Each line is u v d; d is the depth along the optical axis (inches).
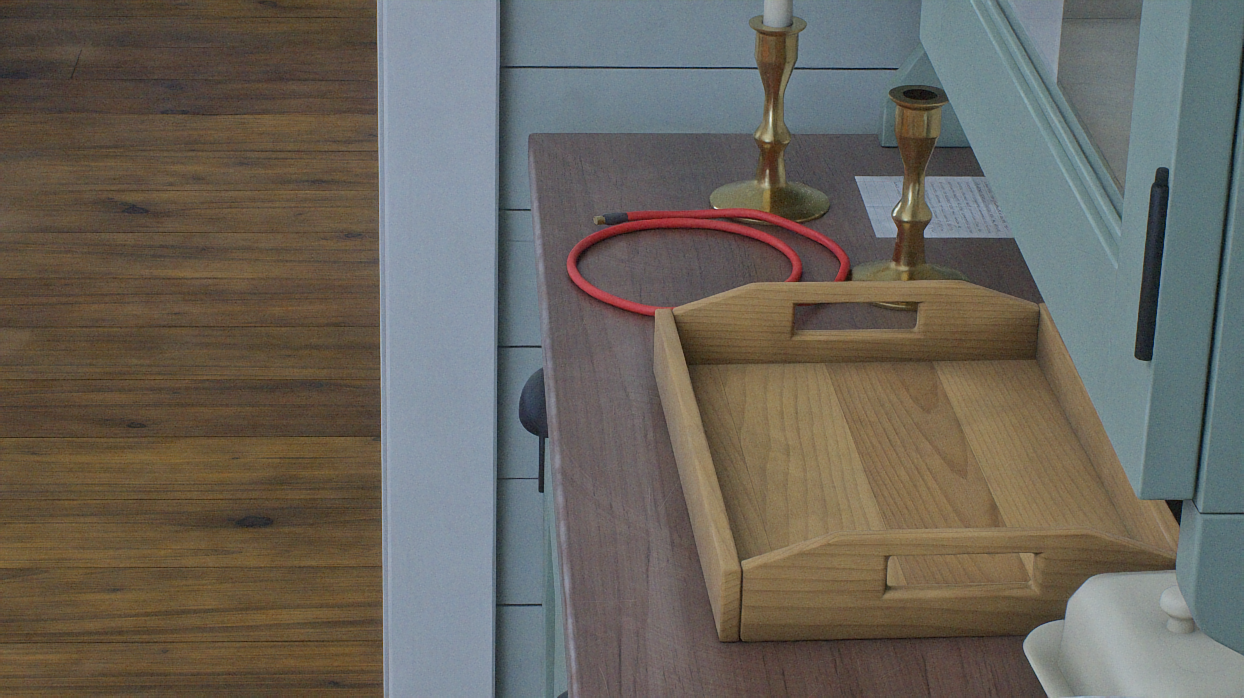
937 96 80.29
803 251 84.78
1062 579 64.16
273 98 199.42
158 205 180.96
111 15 215.18
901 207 81.42
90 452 149.61
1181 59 34.44
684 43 94.42
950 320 76.66
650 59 94.57
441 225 95.56
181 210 180.28
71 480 146.70
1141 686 58.26
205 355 160.80
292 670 130.29
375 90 201.40
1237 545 36.82
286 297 168.37
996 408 74.50
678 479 71.24
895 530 63.68
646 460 72.15
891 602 64.01
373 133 193.58
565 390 75.75
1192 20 34.21
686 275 82.94
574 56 94.39
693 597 65.89
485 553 100.31
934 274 82.06
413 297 96.49
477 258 96.07
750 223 86.68
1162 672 58.45
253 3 218.59
